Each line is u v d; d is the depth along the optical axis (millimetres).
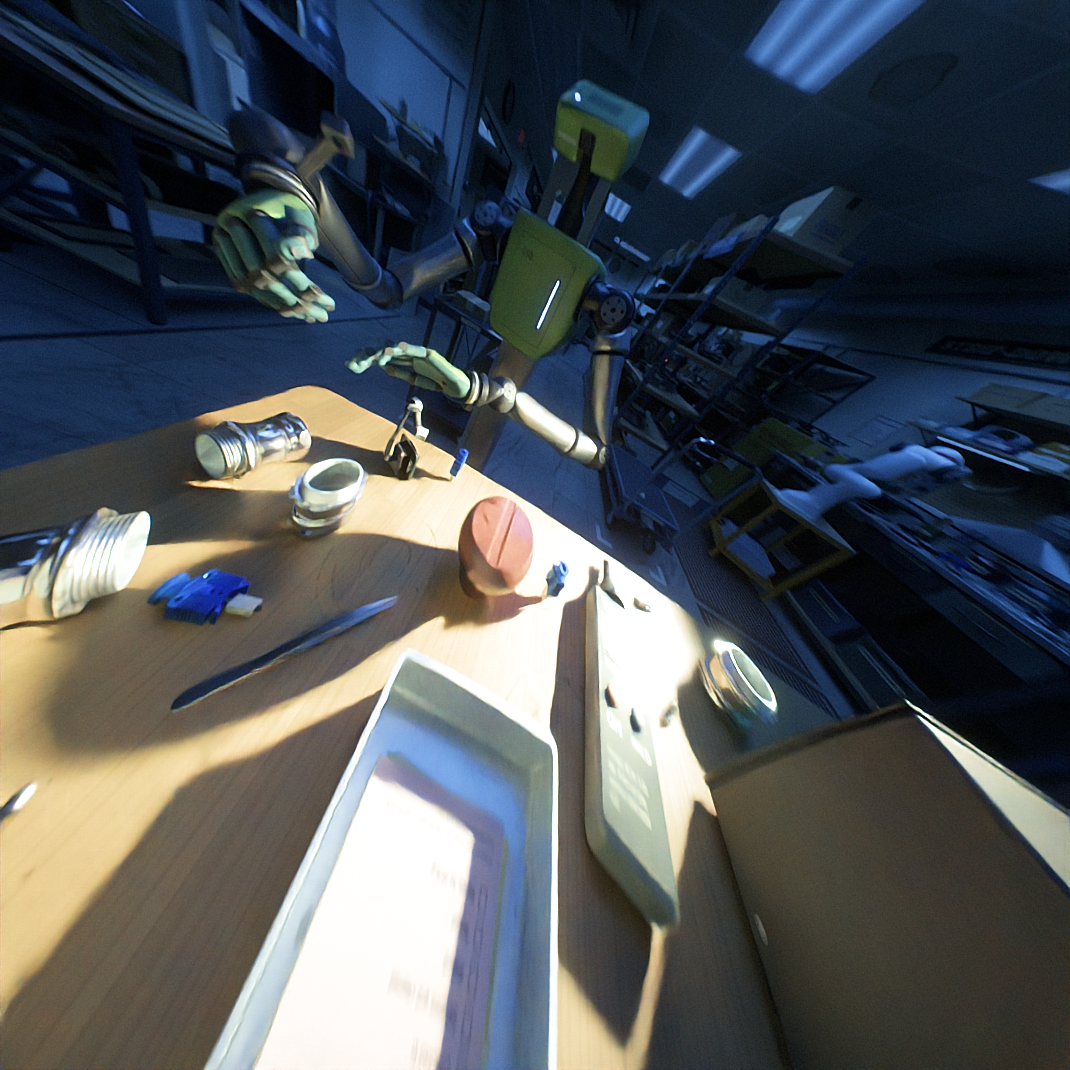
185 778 203
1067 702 1565
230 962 180
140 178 1352
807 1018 244
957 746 233
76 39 1620
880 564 2060
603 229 7240
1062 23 1526
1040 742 1952
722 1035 243
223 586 249
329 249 519
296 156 395
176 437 333
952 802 219
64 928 175
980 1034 201
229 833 197
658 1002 235
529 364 834
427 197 3283
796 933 254
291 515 295
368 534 327
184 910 183
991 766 237
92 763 199
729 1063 239
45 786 193
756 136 2498
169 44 3256
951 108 1883
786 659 1959
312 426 405
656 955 245
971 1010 204
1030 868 200
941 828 220
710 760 350
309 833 205
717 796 311
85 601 232
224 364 1549
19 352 1255
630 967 236
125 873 185
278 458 329
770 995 268
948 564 1933
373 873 200
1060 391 2402
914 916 220
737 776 302
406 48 2923
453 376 440
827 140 2284
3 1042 162
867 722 251
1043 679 1605
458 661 284
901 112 1973
